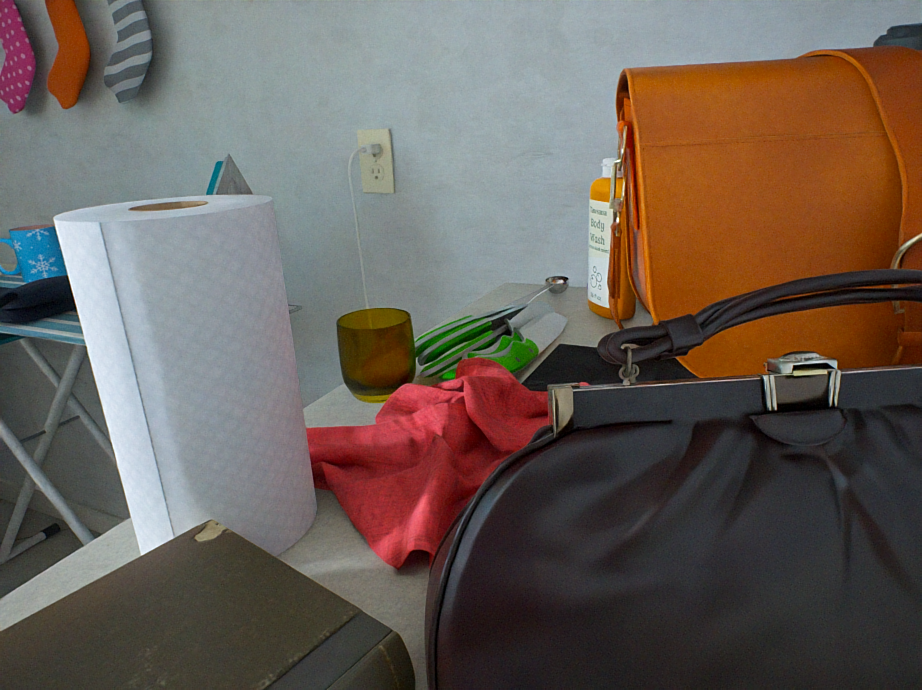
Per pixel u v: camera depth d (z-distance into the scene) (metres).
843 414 0.263
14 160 1.626
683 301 0.604
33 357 1.600
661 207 0.585
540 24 0.968
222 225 0.356
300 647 0.291
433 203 1.145
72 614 0.319
